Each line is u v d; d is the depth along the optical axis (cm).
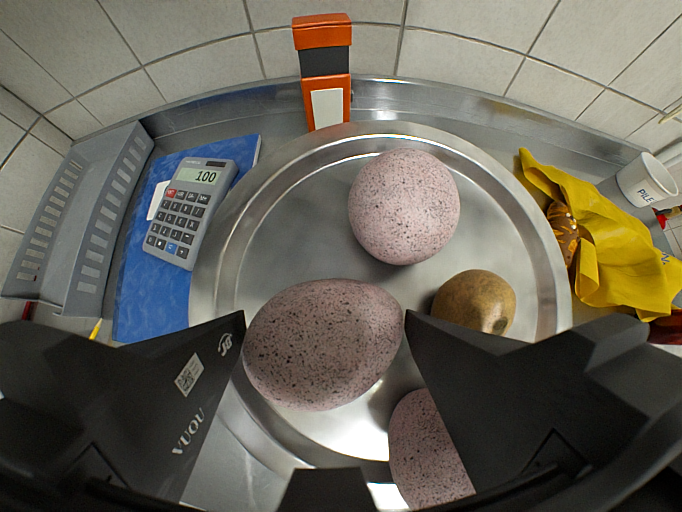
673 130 20.4
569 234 20.5
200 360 5.9
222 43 21.6
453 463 5.4
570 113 25.9
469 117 31.4
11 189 19.6
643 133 23.5
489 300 8.4
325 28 13.9
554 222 22.1
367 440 10.5
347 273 14.0
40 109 21.3
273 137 31.2
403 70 27.0
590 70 18.0
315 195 15.8
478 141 30.8
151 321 21.3
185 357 5.2
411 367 12.0
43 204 24.0
